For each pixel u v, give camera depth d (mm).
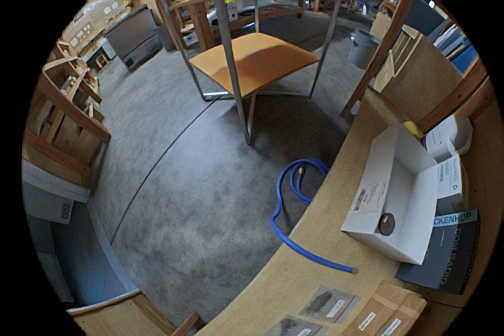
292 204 558
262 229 528
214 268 473
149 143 662
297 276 261
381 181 231
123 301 238
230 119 691
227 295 433
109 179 593
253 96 694
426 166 256
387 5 541
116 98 878
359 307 212
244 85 403
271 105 718
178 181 591
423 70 276
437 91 275
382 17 629
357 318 191
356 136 373
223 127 676
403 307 109
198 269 468
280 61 452
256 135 658
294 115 695
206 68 449
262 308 234
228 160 620
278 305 236
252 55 470
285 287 253
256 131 665
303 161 588
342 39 1134
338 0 200
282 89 760
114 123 750
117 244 466
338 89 775
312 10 1795
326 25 1326
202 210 551
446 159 225
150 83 870
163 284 427
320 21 1399
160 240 501
